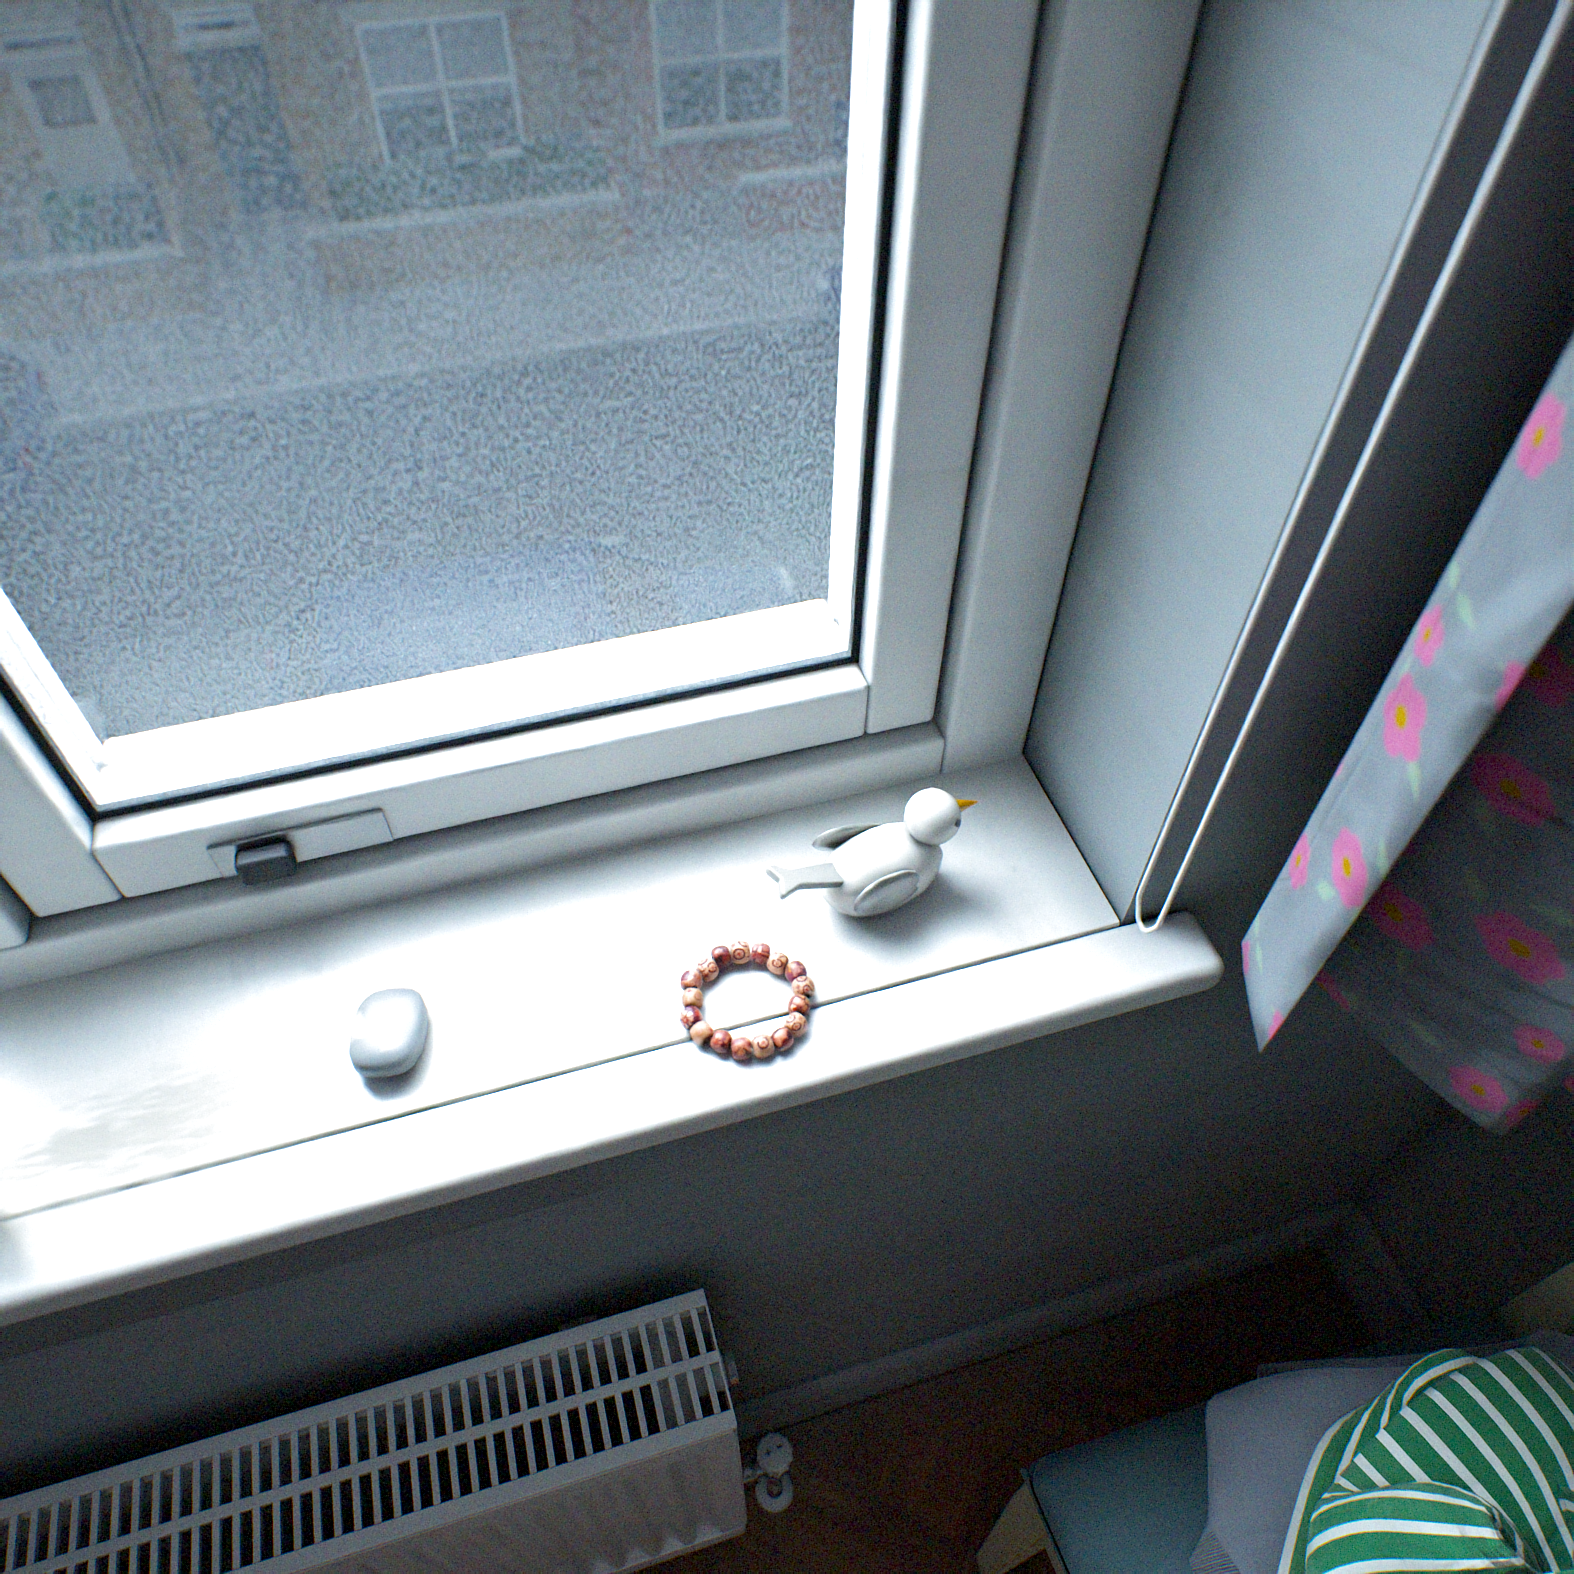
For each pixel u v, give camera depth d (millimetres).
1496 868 468
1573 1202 1039
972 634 643
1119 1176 1021
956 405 542
